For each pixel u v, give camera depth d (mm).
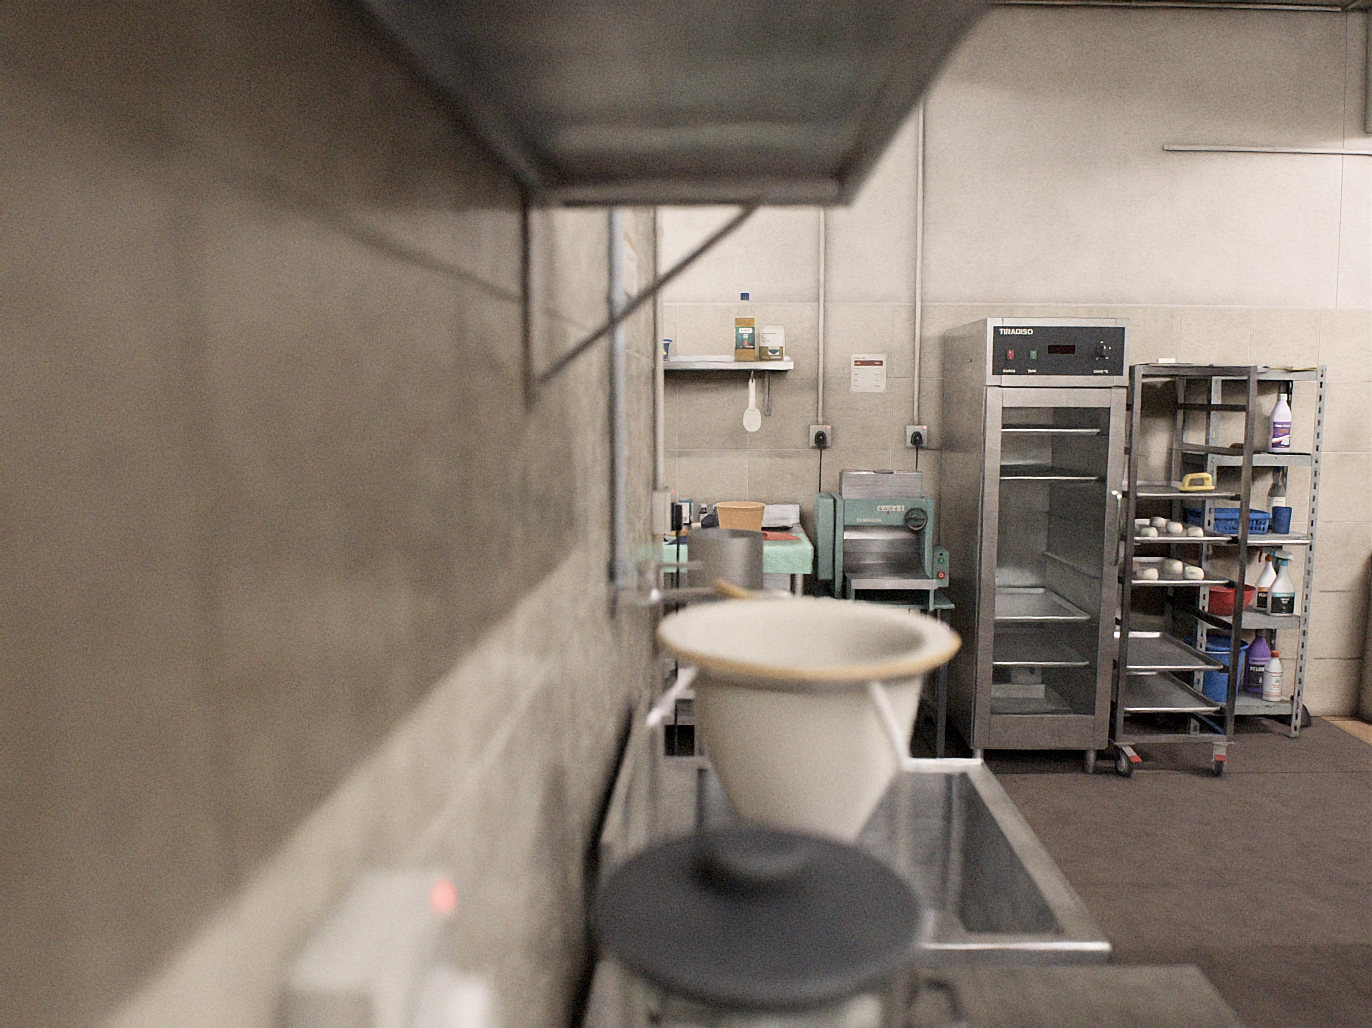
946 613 3697
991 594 3518
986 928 1405
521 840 748
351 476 407
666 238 4120
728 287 4133
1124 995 962
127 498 251
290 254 347
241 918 311
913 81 497
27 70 209
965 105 4007
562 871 936
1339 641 4191
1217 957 2403
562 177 835
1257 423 4099
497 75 563
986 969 1014
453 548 562
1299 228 4005
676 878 466
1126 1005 945
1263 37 3923
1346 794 3384
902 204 4064
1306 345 4054
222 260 299
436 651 529
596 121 662
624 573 1295
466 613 590
